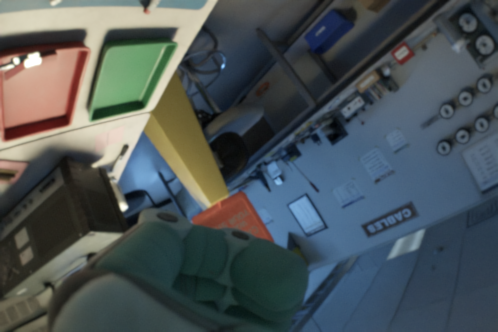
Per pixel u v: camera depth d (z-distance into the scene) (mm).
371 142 2491
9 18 257
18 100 377
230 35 2016
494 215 2642
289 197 3315
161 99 1101
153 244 64
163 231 74
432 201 2245
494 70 1622
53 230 576
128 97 571
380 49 1587
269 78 2642
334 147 2758
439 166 2131
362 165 2614
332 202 2951
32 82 368
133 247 59
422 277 2707
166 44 460
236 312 108
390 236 2606
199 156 1101
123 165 880
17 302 729
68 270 674
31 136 476
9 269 590
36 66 348
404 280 2920
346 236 2949
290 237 3445
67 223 567
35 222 596
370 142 2497
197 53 1630
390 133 2347
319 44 2124
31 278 585
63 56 368
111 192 708
